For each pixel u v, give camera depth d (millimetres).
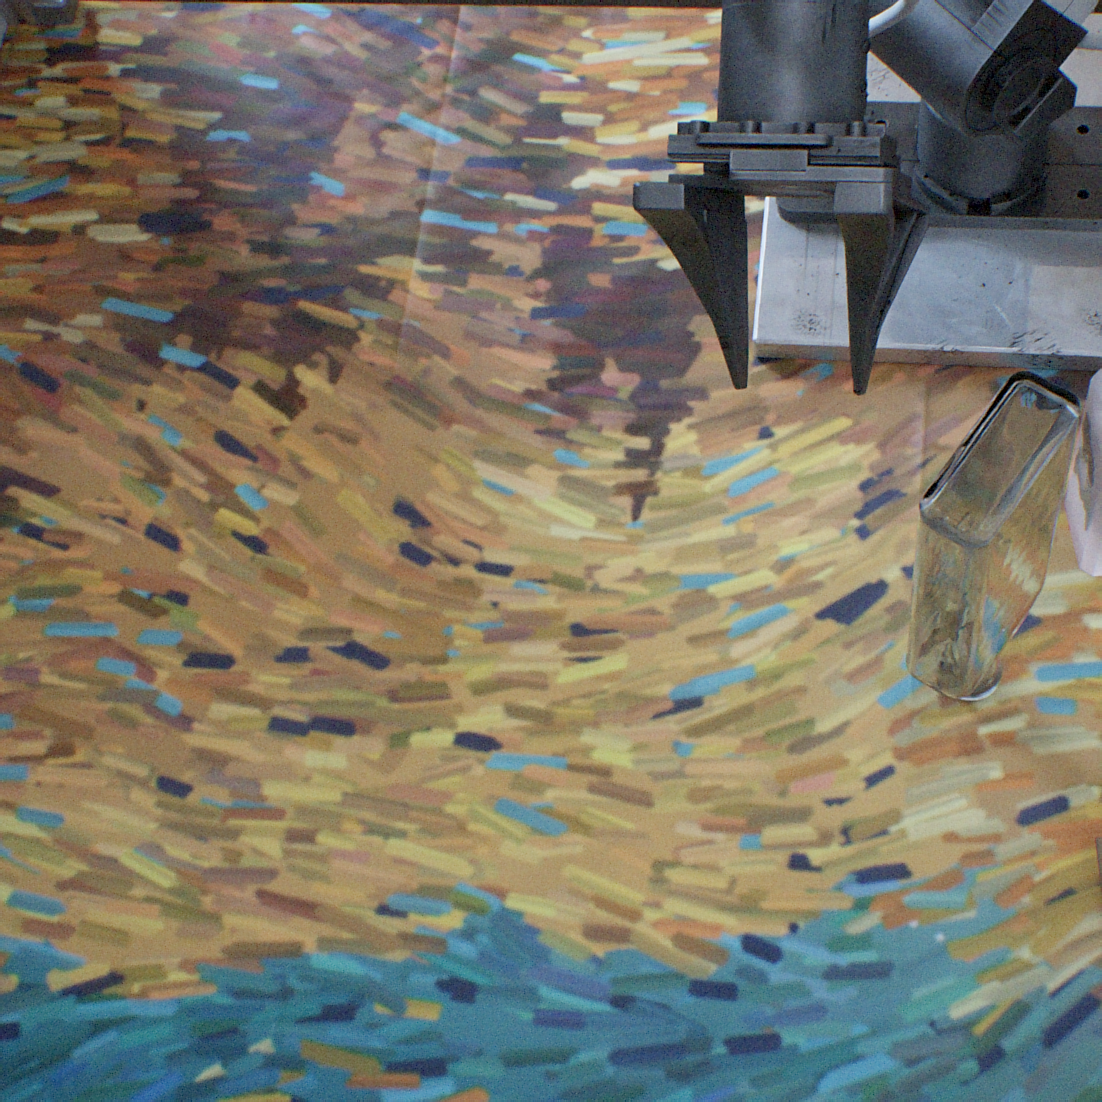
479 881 914
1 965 921
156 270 1087
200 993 905
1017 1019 860
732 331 841
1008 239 1018
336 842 930
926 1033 862
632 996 883
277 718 961
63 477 1035
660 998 881
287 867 927
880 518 974
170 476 1028
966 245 1019
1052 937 874
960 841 898
